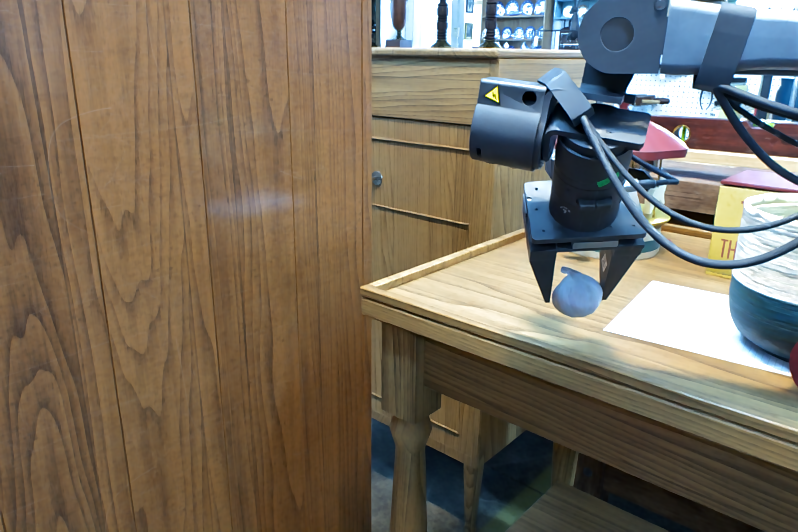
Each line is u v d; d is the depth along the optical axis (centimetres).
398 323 80.7
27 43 57.7
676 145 94.9
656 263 98.7
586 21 49.2
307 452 97.8
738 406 56.4
